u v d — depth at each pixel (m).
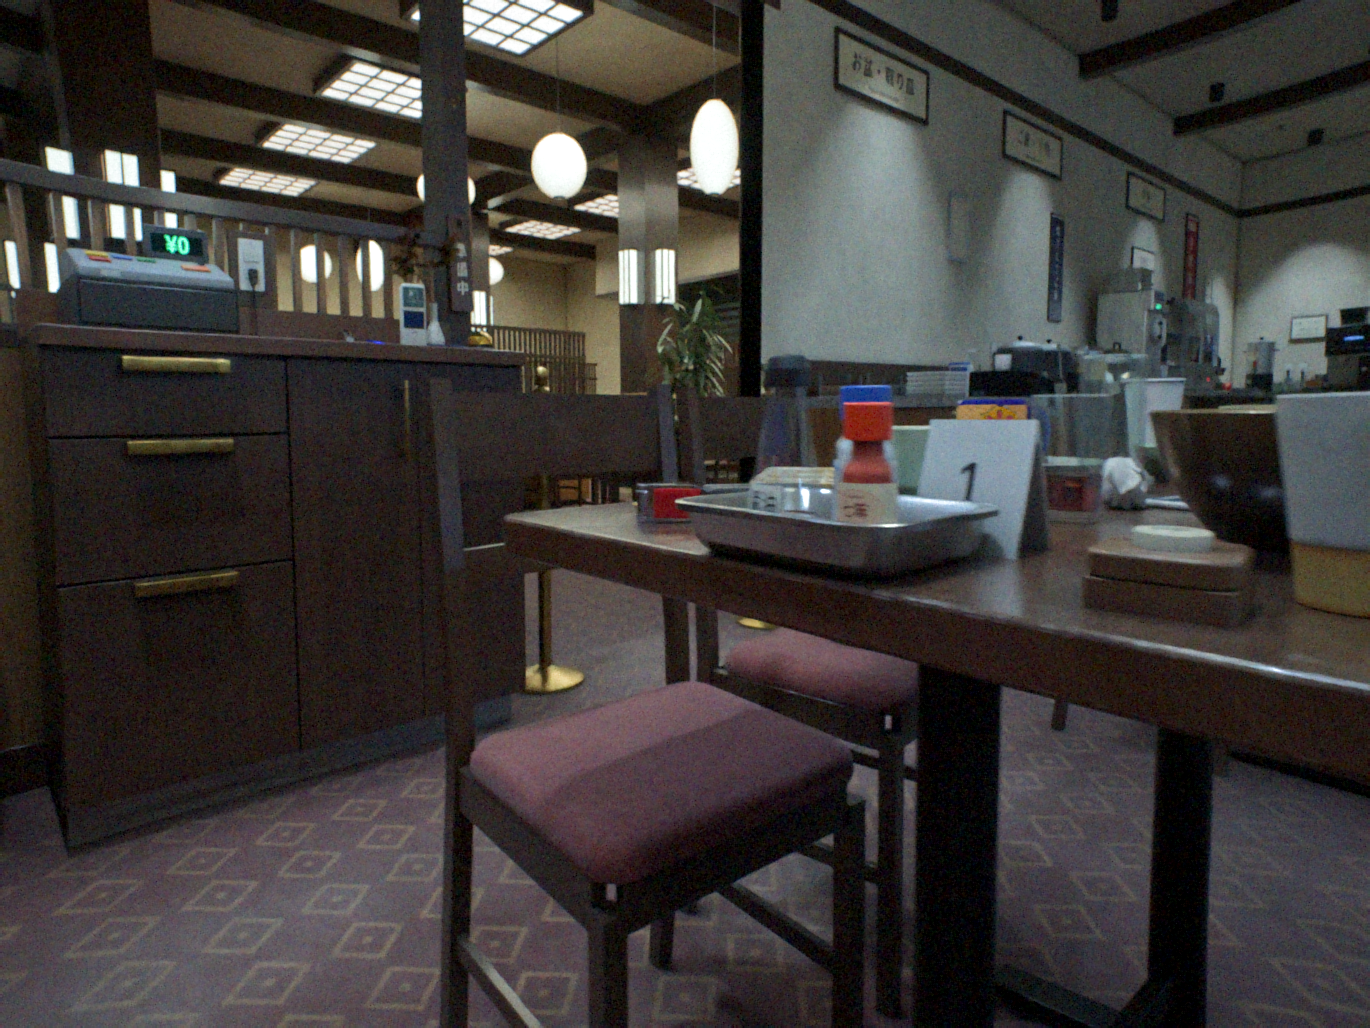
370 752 2.430
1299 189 8.815
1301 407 0.446
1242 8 5.554
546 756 1.085
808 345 4.354
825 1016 1.399
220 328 2.086
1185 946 1.209
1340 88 6.882
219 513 2.054
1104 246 6.819
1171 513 0.862
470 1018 1.396
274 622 2.154
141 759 1.969
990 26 5.418
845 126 4.461
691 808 0.960
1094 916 1.670
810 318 4.353
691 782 1.008
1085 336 6.663
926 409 4.101
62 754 1.889
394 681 2.380
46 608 2.051
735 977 1.495
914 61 4.860
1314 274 8.749
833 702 1.434
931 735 0.750
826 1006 1.422
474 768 1.128
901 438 0.774
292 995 1.451
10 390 2.190
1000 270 5.679
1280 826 2.034
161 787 2.001
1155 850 1.236
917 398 4.006
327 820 2.070
